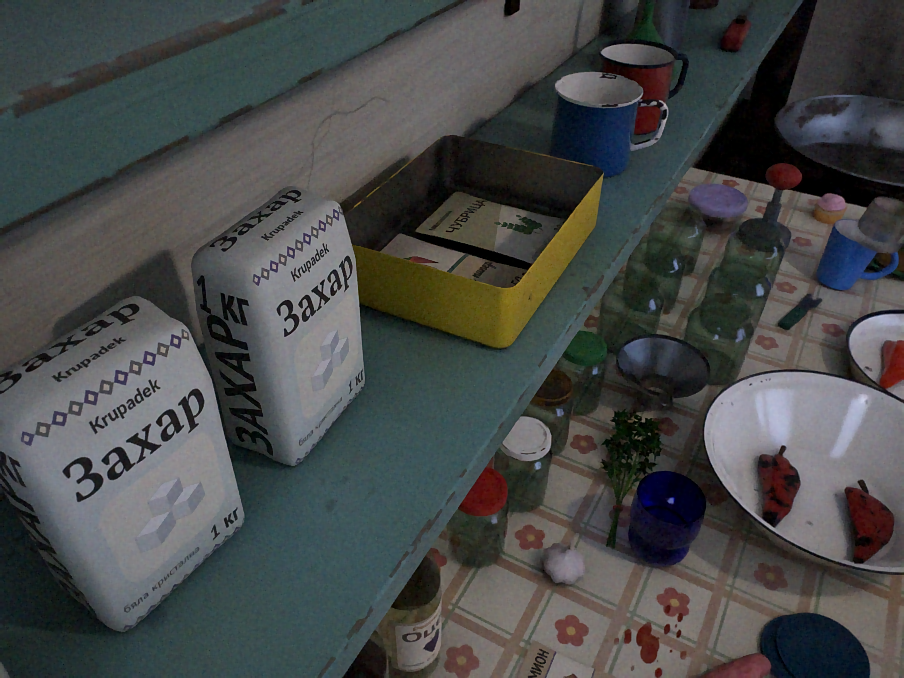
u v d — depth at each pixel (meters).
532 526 0.984
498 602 0.898
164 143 0.171
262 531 0.423
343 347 0.456
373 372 0.529
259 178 0.558
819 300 1.376
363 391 0.514
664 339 1.186
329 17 0.208
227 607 0.386
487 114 0.876
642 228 0.704
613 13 1.168
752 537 0.974
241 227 0.393
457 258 0.617
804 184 2.081
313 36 0.205
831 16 2.473
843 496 1.025
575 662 0.837
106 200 0.444
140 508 0.340
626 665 0.838
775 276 1.447
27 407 0.291
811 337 1.301
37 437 0.291
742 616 0.887
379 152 0.694
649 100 0.742
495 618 0.881
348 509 0.436
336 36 0.214
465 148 0.707
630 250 0.687
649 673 0.832
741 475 1.048
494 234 0.653
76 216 0.429
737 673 0.810
